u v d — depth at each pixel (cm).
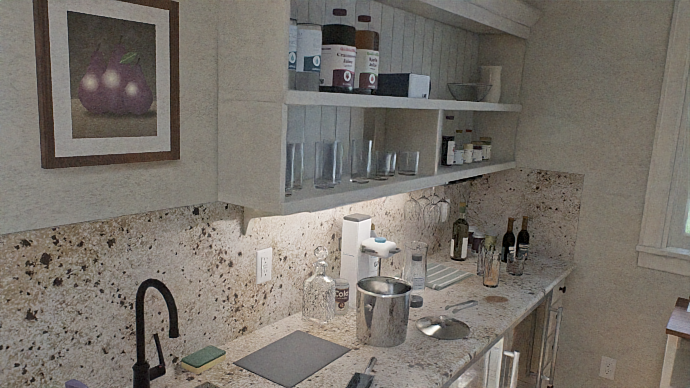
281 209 143.5
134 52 129.8
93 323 130.7
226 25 148.1
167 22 135.9
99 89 124.2
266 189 146.1
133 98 131.4
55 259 121.0
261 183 147.0
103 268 130.7
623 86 254.6
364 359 161.8
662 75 244.5
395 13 220.1
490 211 299.8
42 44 112.2
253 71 143.8
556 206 277.8
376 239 196.2
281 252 182.7
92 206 128.5
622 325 267.0
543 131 279.3
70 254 123.6
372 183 187.1
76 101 120.4
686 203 249.1
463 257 267.4
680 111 241.2
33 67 113.5
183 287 151.2
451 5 202.7
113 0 123.8
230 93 150.3
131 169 135.3
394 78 200.6
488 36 287.0
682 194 249.7
